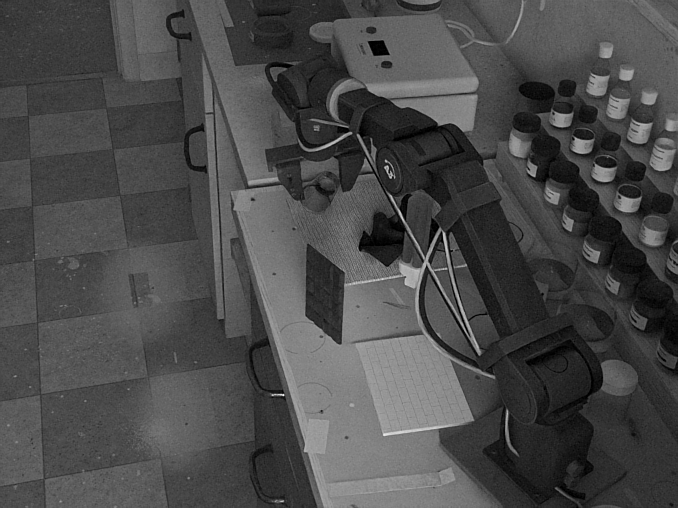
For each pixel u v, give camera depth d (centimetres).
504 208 151.2
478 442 115.5
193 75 224.0
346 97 122.7
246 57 184.6
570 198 136.5
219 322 257.5
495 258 106.1
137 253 277.5
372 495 110.4
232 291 243.8
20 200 294.2
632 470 114.3
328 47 188.6
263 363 162.6
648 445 117.2
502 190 154.7
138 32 339.2
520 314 105.3
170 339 252.1
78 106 334.9
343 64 179.9
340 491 110.5
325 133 136.9
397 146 111.0
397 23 174.6
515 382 103.7
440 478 112.3
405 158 110.1
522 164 153.1
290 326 130.4
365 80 159.1
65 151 314.4
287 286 136.4
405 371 124.3
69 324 255.1
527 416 103.9
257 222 147.1
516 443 109.7
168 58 346.7
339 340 127.6
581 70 164.9
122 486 217.2
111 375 242.1
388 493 110.6
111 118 329.9
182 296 264.6
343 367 125.1
